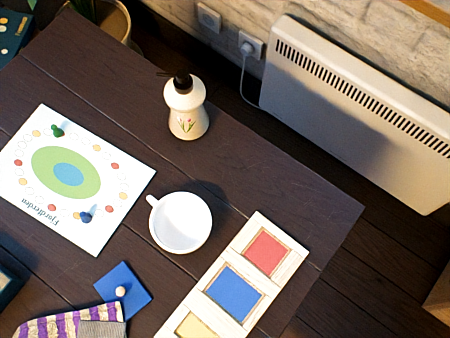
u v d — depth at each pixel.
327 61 1.145
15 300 0.769
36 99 0.895
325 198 0.827
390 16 1.032
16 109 0.887
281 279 0.769
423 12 0.928
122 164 0.845
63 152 0.853
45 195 0.825
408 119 1.113
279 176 0.841
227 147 0.860
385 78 1.126
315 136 1.473
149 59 1.798
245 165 0.848
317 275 0.781
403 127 1.149
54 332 0.733
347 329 1.464
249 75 1.624
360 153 1.378
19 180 0.835
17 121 0.879
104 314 0.746
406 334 1.460
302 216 0.816
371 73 1.131
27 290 0.774
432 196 1.313
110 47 0.934
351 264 1.532
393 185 1.403
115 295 0.764
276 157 0.853
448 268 1.443
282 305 0.765
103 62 0.922
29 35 1.304
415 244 1.554
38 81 0.908
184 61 1.795
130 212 0.819
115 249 0.797
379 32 1.095
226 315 0.750
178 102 0.747
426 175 1.250
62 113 0.884
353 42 1.177
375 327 1.466
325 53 1.150
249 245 0.794
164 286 0.776
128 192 0.827
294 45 1.171
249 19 1.385
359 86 1.133
